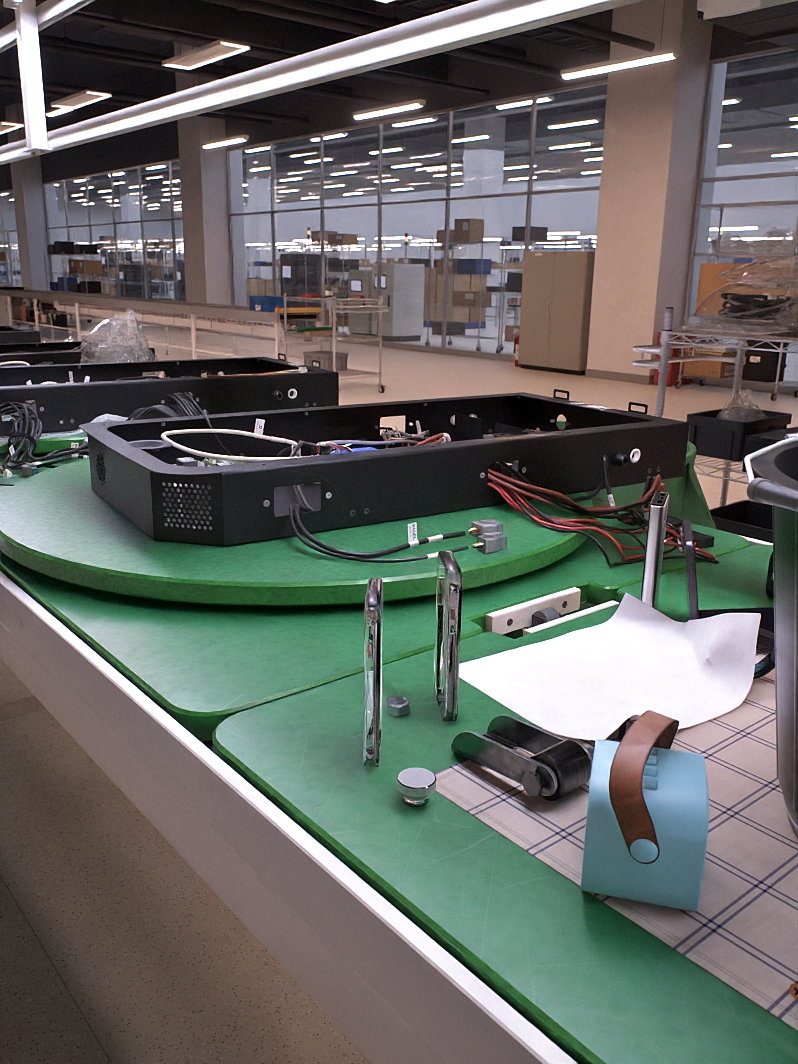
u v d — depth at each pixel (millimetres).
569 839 641
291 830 657
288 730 788
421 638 990
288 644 969
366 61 1266
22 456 1783
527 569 1165
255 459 1234
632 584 1174
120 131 1919
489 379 10402
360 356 12930
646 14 9431
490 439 1384
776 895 586
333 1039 1443
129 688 875
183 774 786
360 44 1270
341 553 1118
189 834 798
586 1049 469
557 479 1444
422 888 589
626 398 8991
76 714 1000
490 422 1917
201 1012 1491
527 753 755
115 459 1291
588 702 845
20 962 1592
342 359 9140
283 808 686
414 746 765
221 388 2115
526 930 553
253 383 2154
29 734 2365
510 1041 487
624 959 531
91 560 1101
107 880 1808
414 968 549
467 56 10032
